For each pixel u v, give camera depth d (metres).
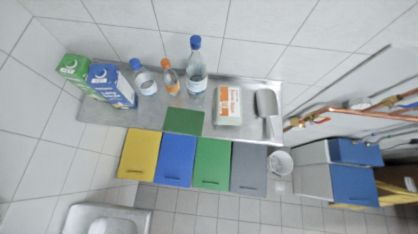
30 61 0.537
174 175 1.139
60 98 0.663
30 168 0.578
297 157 1.664
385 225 1.593
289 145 1.757
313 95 0.775
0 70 0.463
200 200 1.623
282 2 0.400
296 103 0.868
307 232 1.556
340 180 1.201
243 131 0.649
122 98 0.576
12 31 0.480
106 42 0.604
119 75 0.534
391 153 1.453
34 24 0.536
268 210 1.609
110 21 0.513
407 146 1.319
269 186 1.682
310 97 0.795
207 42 0.547
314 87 0.714
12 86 0.496
